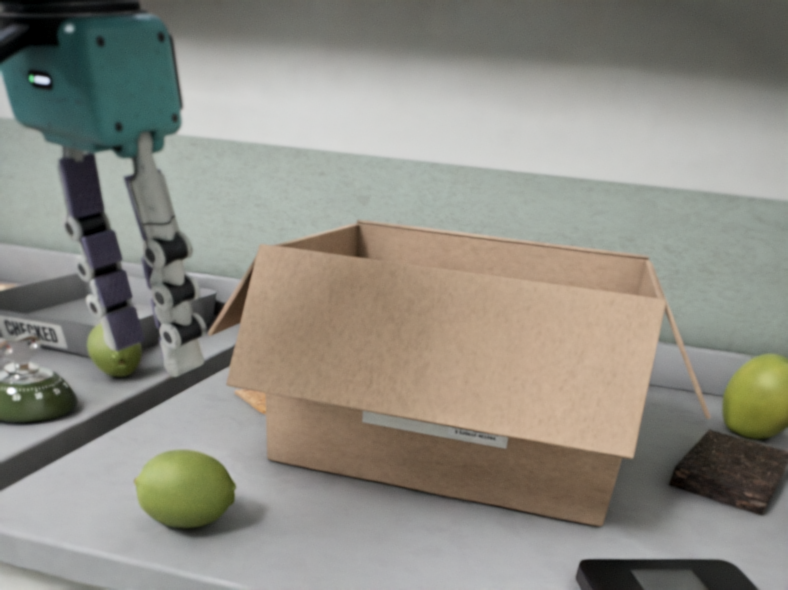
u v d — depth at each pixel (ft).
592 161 2.826
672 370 3.056
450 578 1.599
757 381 2.466
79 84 0.991
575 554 1.746
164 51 1.044
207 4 2.906
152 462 1.578
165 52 1.046
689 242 2.877
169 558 1.568
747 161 2.688
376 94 2.911
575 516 1.877
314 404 1.918
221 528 1.702
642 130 2.728
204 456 1.623
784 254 2.809
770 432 2.539
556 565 1.691
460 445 1.861
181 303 1.261
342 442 1.955
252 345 1.700
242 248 3.401
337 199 3.164
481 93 2.809
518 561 1.692
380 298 1.655
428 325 1.628
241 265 3.446
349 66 2.886
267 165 3.171
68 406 2.206
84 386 2.469
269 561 1.593
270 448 2.031
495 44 2.713
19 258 3.650
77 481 1.847
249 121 3.099
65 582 1.741
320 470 2.028
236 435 2.211
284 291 1.699
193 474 1.571
